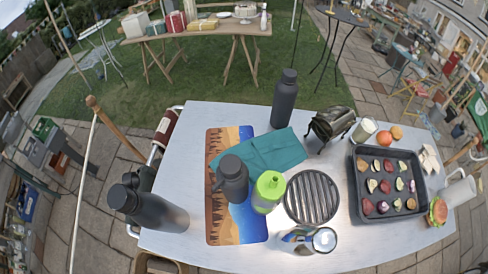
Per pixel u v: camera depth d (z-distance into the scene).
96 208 1.162
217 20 1.504
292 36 3.022
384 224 0.394
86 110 1.938
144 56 1.776
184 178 0.510
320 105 1.897
